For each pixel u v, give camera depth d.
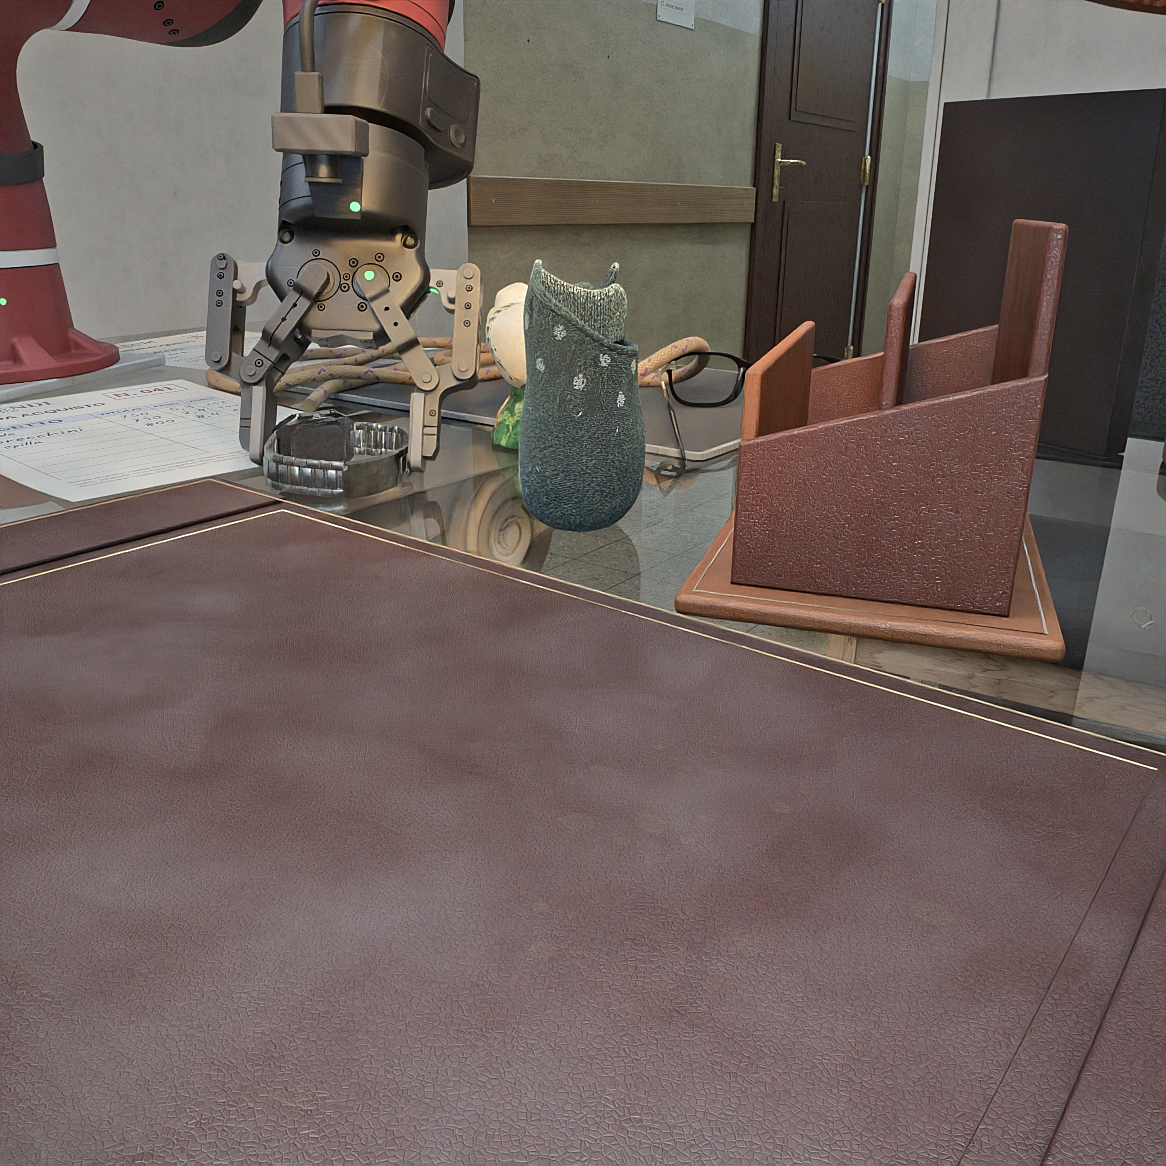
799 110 3.742
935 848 0.225
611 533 2.963
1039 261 0.322
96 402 0.730
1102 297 0.588
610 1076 0.165
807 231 4.005
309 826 0.231
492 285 2.624
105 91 1.725
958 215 0.658
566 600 0.364
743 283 3.687
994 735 0.274
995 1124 0.156
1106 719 1.090
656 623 0.345
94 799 0.239
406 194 0.507
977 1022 0.176
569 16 2.633
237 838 0.226
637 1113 0.158
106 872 0.213
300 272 0.515
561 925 0.200
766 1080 0.164
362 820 0.233
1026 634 0.332
